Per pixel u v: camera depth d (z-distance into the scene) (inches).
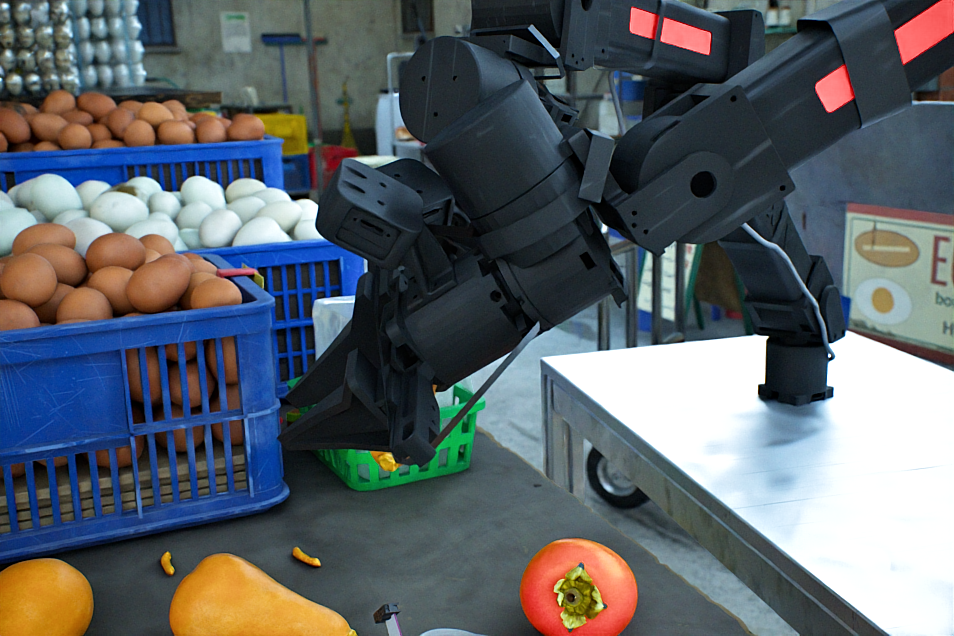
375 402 21.60
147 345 35.33
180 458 37.78
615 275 22.77
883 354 49.97
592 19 26.97
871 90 21.28
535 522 36.94
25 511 35.57
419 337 22.24
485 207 21.09
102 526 35.98
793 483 35.55
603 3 27.75
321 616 28.65
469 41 26.15
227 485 37.71
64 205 49.76
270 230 49.31
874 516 32.93
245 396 36.87
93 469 35.73
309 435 23.64
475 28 27.56
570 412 47.95
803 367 43.00
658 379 47.28
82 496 36.30
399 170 26.04
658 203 20.89
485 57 24.74
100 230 46.31
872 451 38.15
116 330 34.85
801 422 41.29
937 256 129.94
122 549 36.09
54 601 28.61
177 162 63.52
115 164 61.89
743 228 37.80
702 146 21.01
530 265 21.45
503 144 20.51
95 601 32.68
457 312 21.96
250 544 36.05
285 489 39.04
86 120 65.18
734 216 21.41
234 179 65.10
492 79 24.62
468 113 22.17
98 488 35.92
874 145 136.06
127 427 35.92
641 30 29.72
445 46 24.89
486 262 22.17
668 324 191.64
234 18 470.98
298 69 487.85
